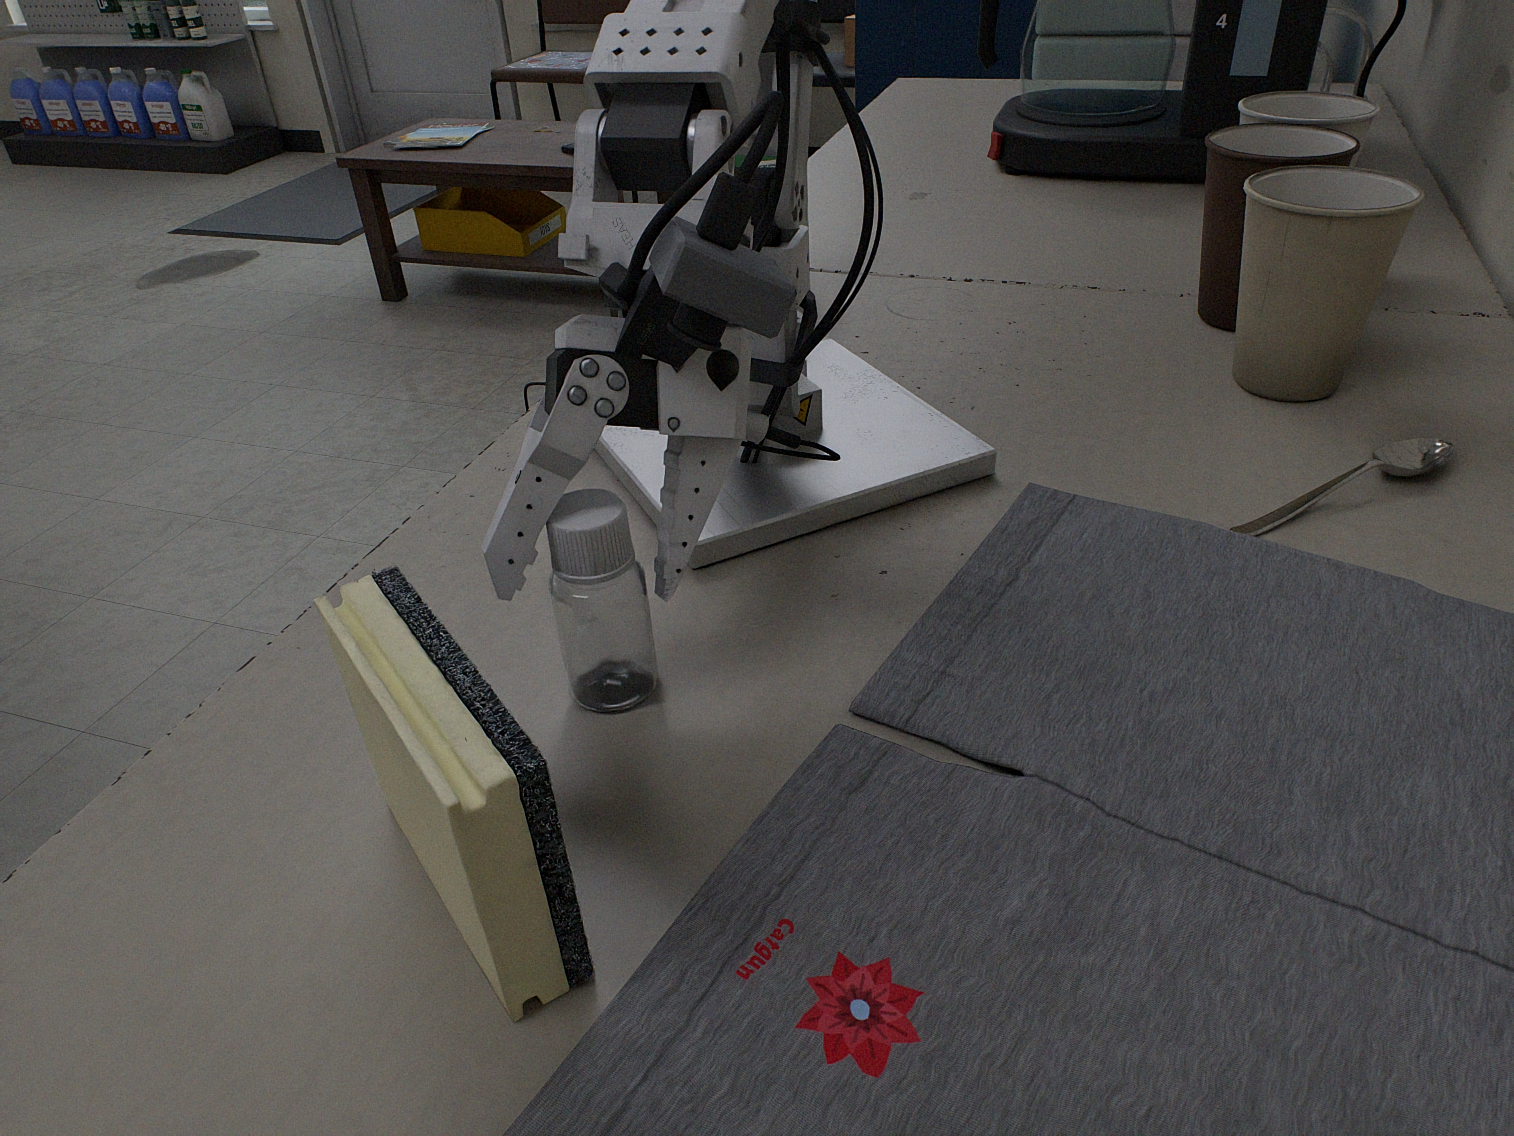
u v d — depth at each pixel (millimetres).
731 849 351
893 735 396
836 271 806
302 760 401
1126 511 504
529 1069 296
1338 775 363
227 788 391
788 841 351
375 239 3264
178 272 3718
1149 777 367
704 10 379
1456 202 868
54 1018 317
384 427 2649
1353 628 426
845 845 348
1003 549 484
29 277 3756
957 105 1233
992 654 424
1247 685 402
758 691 420
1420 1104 272
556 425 356
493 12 4426
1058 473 545
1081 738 383
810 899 331
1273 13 842
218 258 3824
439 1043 304
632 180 372
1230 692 399
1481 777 359
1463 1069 279
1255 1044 287
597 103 380
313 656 453
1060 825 349
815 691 419
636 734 404
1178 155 920
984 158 1041
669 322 313
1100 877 334
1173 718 390
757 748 394
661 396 369
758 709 412
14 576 2178
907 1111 277
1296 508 498
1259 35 853
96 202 4538
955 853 344
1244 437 566
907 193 959
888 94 1300
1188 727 386
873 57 2186
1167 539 483
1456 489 514
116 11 4870
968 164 1027
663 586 394
